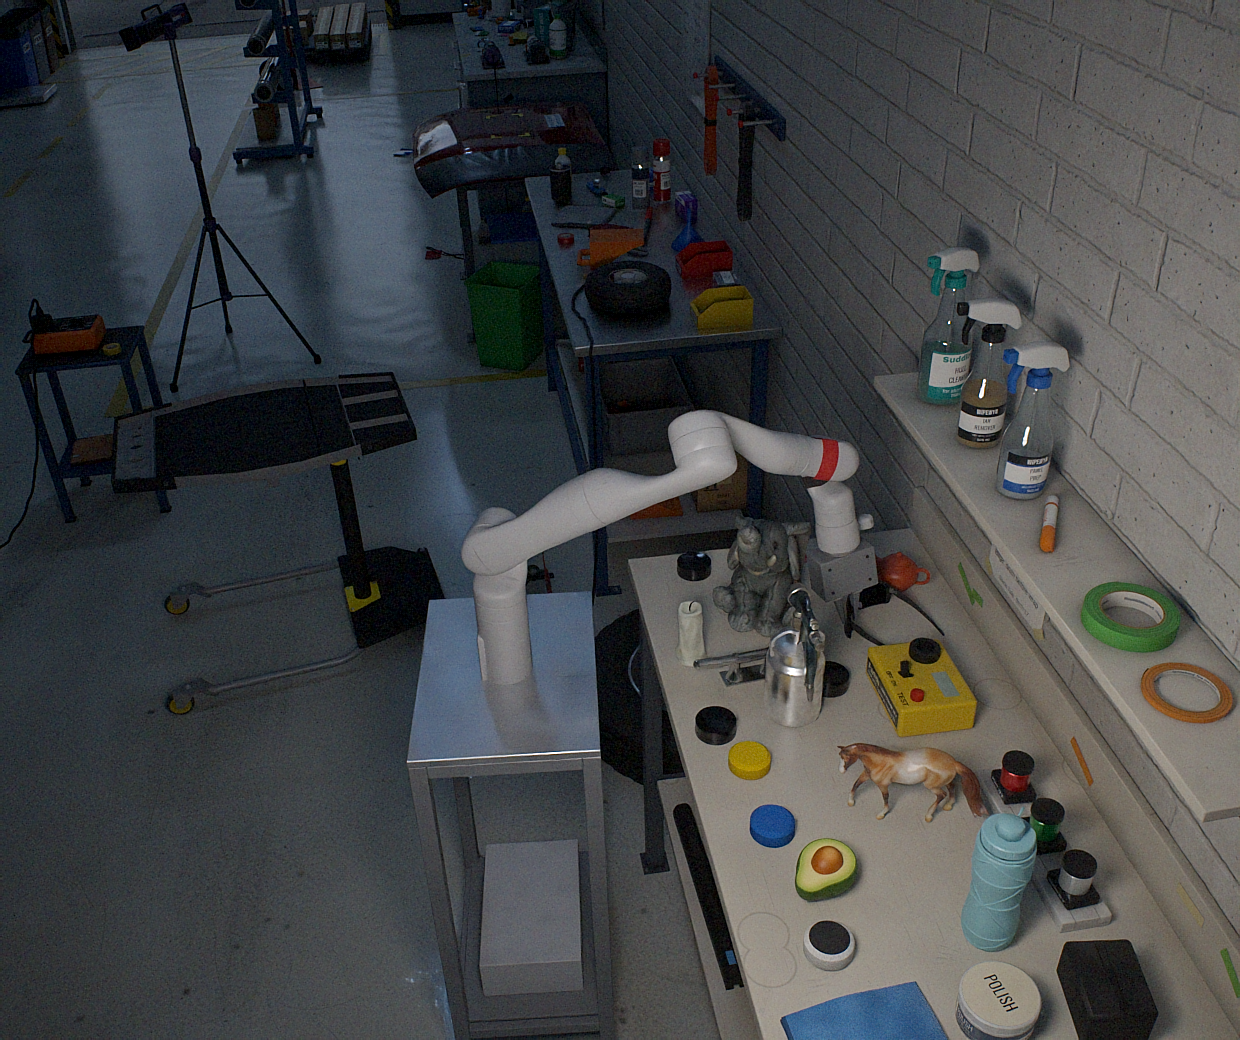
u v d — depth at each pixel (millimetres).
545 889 2540
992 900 1559
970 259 1946
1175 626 1494
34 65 10459
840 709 2031
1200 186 1424
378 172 7820
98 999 2630
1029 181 1856
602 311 3509
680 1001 2585
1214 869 1549
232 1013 2595
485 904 2513
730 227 3884
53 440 4853
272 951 2731
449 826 3029
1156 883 1664
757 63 3345
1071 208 1738
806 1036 1510
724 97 3440
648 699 2587
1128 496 1673
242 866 2945
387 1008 2596
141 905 2852
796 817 1832
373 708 3414
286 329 5715
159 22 4524
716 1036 2512
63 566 4082
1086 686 1854
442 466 4564
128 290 6217
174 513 4345
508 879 2566
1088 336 1733
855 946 1633
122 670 3600
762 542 2097
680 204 4145
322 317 5823
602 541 3710
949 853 1763
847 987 1580
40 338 4002
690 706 2050
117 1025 2573
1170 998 1539
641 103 5329
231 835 3031
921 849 1771
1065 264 1775
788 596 1904
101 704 3473
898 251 2439
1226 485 1445
